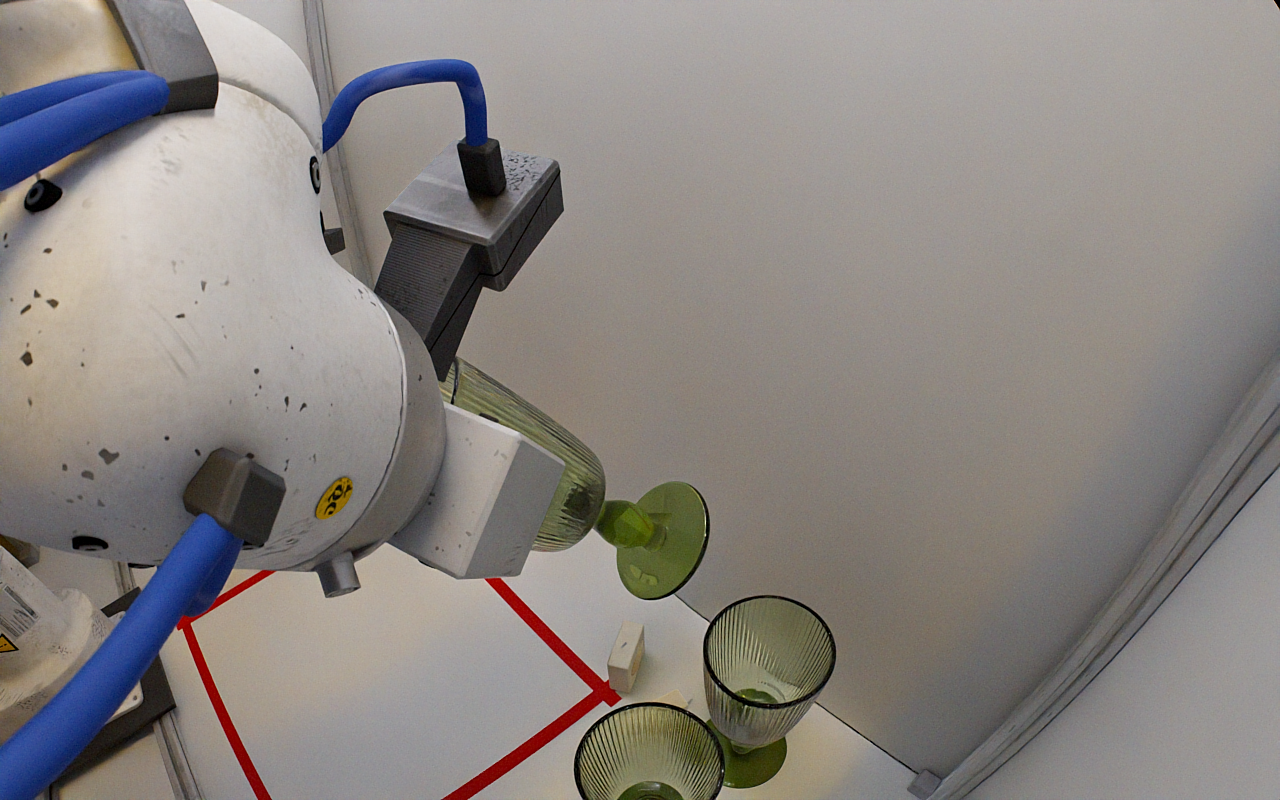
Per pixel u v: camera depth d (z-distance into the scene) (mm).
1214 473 173
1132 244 184
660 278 403
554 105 396
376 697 504
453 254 181
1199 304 171
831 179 279
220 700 481
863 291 296
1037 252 219
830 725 478
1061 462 249
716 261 360
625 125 360
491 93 440
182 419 74
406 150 587
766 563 460
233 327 82
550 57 375
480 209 184
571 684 521
